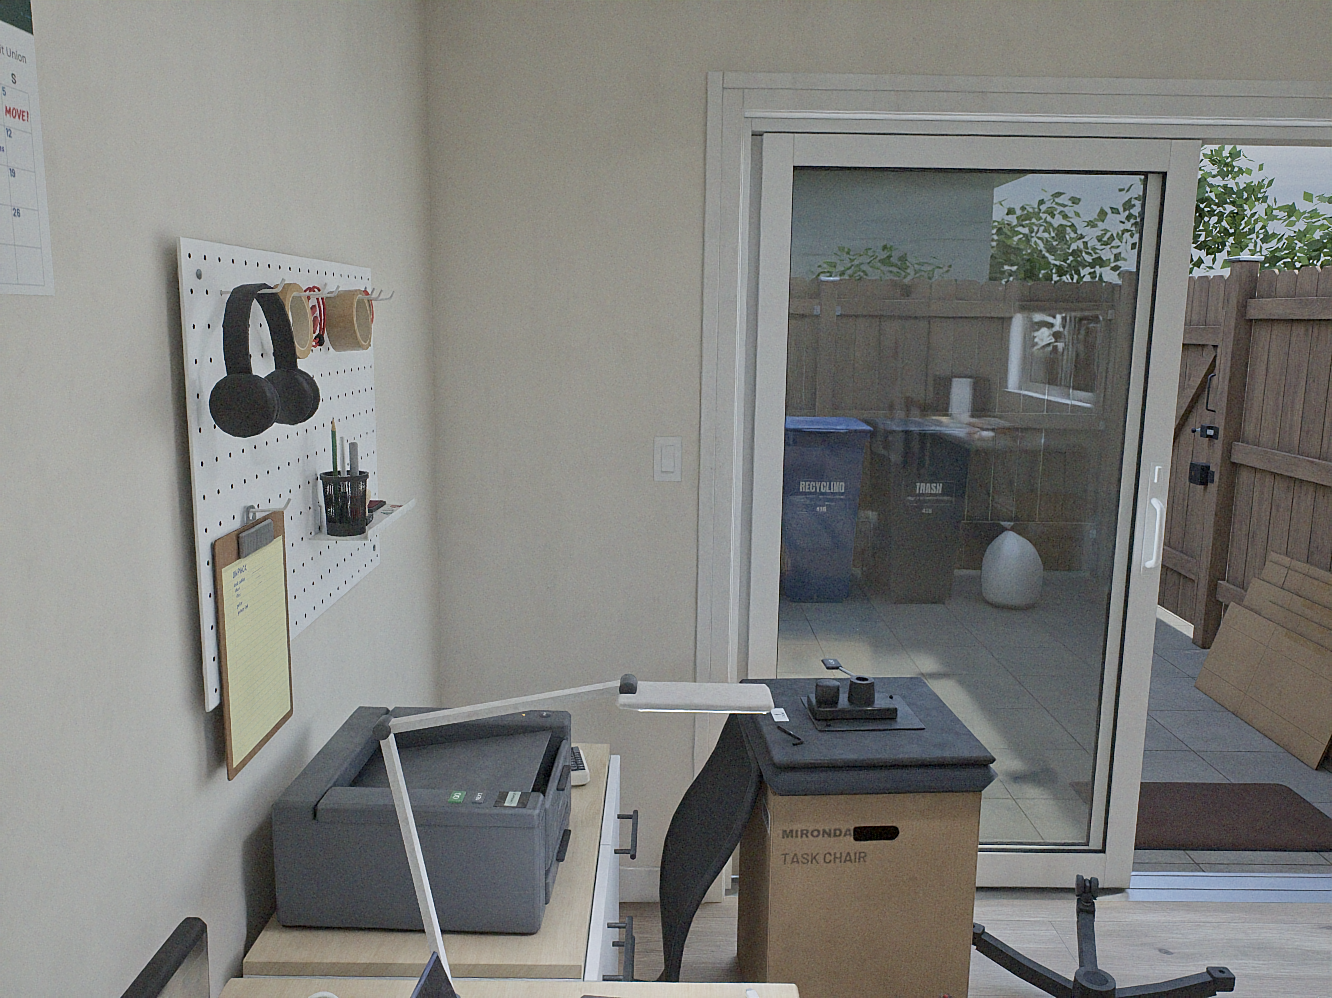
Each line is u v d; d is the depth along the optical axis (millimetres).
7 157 877
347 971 1332
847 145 2510
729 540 2596
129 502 1090
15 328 894
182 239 1155
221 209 1306
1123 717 2756
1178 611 5346
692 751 2698
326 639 1743
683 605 2633
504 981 1263
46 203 934
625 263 2491
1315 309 4215
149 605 1136
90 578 1017
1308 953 2574
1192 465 5022
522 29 2403
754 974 2265
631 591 2626
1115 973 2483
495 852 1362
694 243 2485
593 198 2466
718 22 2402
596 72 2419
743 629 2751
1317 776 3589
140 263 1106
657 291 2503
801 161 2516
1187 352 5293
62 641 971
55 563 958
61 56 956
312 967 1330
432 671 2565
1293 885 2884
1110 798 2801
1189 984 2310
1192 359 5239
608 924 1580
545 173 2456
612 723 2684
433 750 1630
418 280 2363
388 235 2100
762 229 2542
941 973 2142
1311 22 2408
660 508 2591
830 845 2075
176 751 1204
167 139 1162
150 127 1123
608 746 2008
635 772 2707
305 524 1568
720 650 2644
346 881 1376
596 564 2614
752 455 2674
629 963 1484
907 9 2399
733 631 2705
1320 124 2476
